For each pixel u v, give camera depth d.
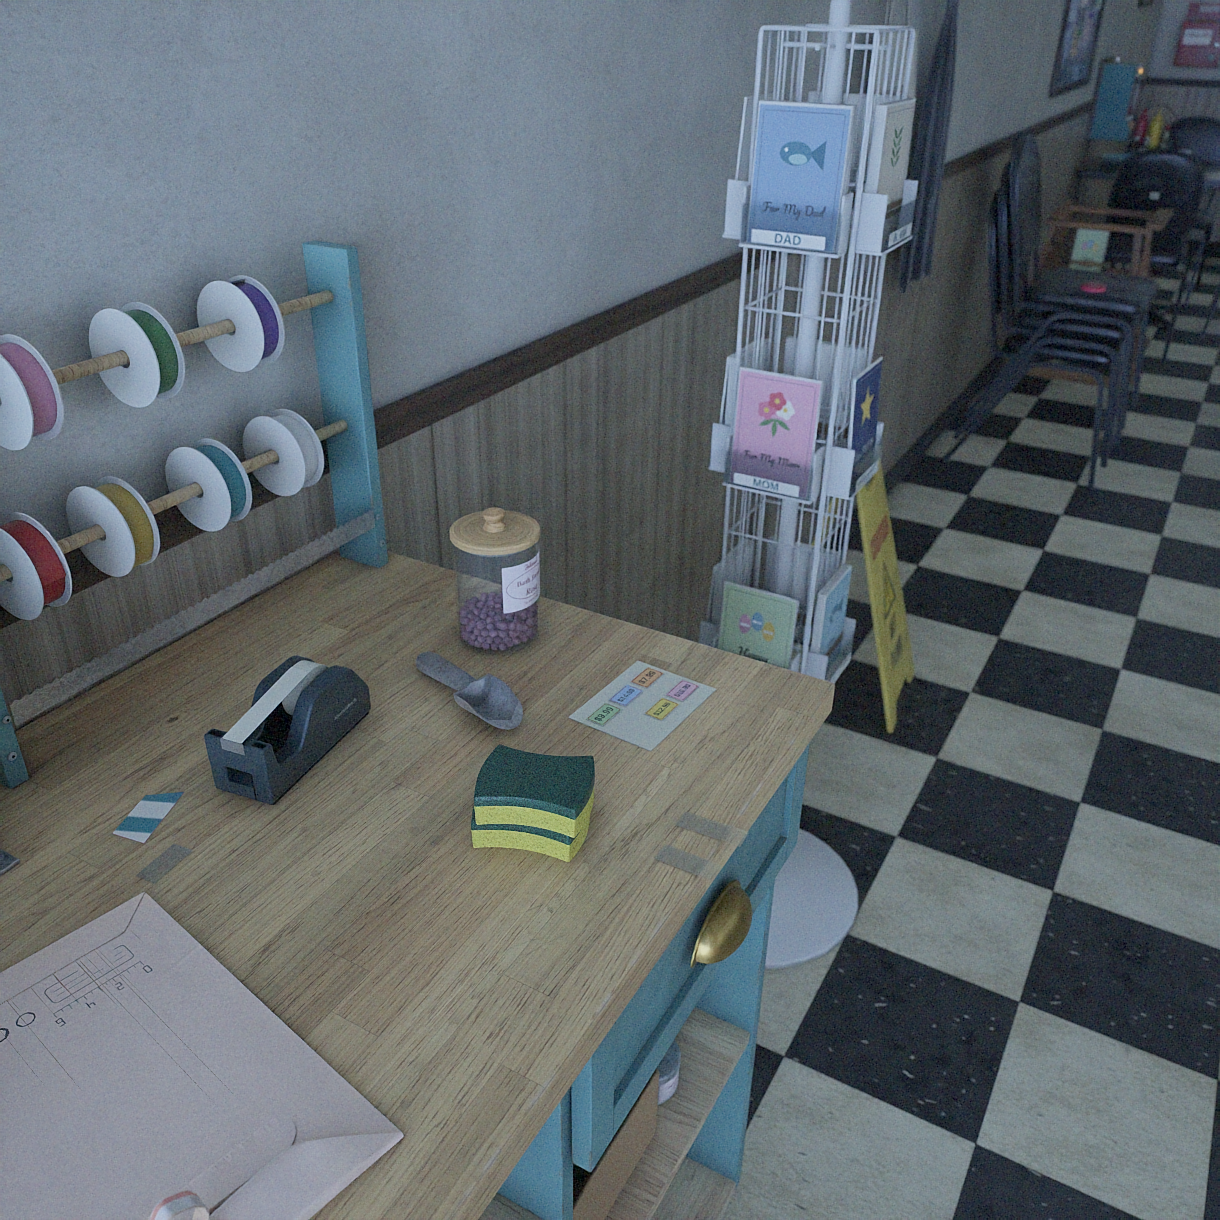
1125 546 3.405
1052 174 4.929
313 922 0.791
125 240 0.973
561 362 1.642
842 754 2.459
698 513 2.296
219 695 1.043
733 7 1.864
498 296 1.485
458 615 1.114
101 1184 0.609
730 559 1.740
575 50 1.495
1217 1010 1.849
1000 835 2.228
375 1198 0.611
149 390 0.940
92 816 0.889
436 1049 0.698
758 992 1.283
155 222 0.995
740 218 1.473
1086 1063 1.755
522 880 0.831
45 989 0.732
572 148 1.549
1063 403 4.592
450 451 1.474
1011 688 2.701
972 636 2.917
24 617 0.911
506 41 1.363
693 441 2.177
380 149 1.220
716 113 1.909
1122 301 3.514
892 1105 1.685
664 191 1.817
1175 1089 1.715
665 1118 1.215
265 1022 0.710
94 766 0.946
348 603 1.201
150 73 0.953
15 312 0.902
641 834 0.877
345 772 0.943
